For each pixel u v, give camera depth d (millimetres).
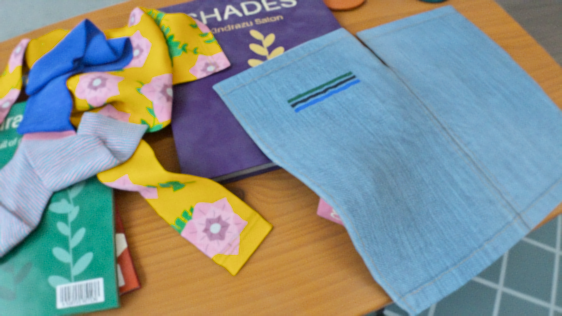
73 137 359
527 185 371
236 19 495
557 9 1332
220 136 386
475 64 476
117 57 449
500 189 369
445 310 705
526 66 482
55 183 344
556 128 416
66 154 354
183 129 392
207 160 370
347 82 424
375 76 431
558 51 1173
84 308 291
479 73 466
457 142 402
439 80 457
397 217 333
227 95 414
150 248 340
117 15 539
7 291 294
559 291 710
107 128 384
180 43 448
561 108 439
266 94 414
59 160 350
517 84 457
